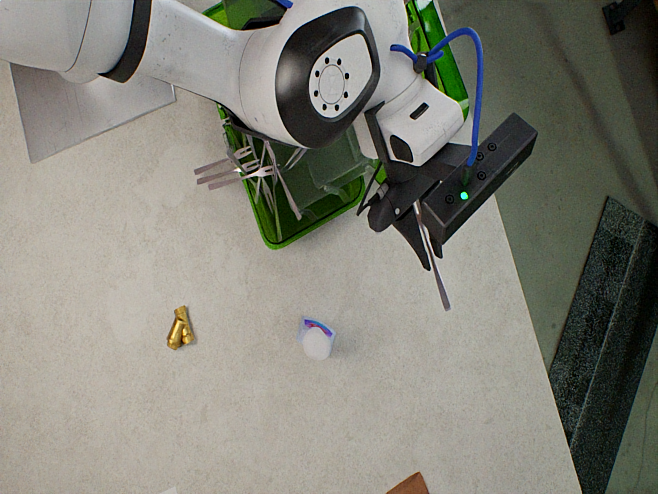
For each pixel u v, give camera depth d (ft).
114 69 1.160
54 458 2.672
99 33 0.992
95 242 2.771
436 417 2.682
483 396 2.690
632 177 5.666
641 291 5.542
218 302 2.740
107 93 2.811
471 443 2.670
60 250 2.768
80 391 2.702
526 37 5.813
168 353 2.717
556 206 5.641
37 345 2.724
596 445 5.404
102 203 2.789
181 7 1.363
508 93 5.756
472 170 1.219
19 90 2.815
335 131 1.303
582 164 5.681
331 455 2.667
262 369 2.708
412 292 2.740
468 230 2.768
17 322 2.735
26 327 2.732
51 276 2.756
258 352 2.715
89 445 2.677
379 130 1.443
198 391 2.699
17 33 0.884
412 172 1.578
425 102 1.433
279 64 1.214
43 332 2.730
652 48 5.795
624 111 5.732
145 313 2.736
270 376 2.704
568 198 5.648
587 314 5.527
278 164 2.313
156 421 2.686
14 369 2.713
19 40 0.897
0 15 0.852
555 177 5.670
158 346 2.720
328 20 1.231
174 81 1.403
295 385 2.700
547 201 5.646
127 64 1.153
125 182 2.799
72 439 2.680
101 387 2.703
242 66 1.458
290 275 2.751
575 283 5.566
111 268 2.758
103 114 2.801
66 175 2.804
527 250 5.600
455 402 2.688
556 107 5.740
